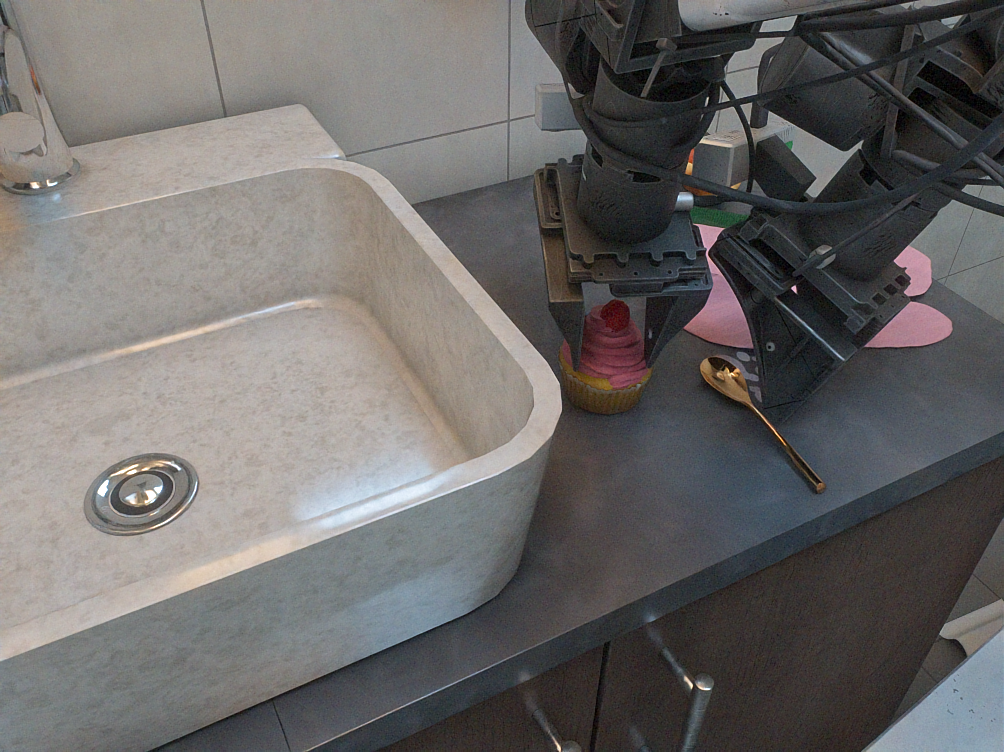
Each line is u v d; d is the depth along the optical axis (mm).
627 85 442
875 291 518
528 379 464
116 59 646
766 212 538
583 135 883
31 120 486
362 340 653
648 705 629
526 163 870
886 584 712
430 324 573
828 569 639
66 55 629
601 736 622
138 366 628
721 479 574
